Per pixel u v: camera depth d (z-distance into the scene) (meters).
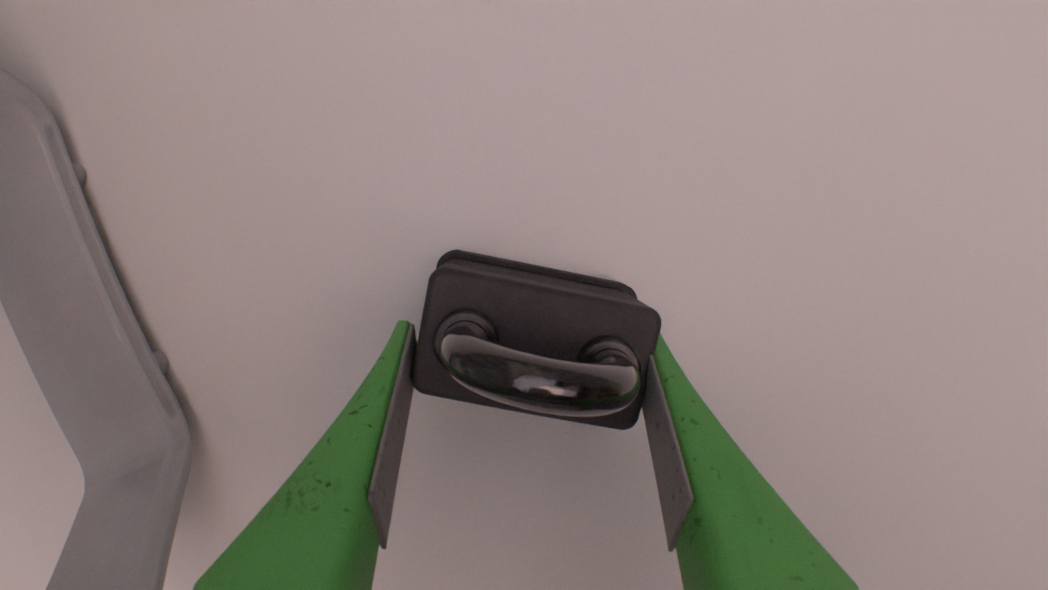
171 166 0.182
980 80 0.182
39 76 0.176
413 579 0.204
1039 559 0.213
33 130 0.163
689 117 0.184
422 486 0.199
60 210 0.167
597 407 0.113
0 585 0.205
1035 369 0.199
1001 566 0.213
